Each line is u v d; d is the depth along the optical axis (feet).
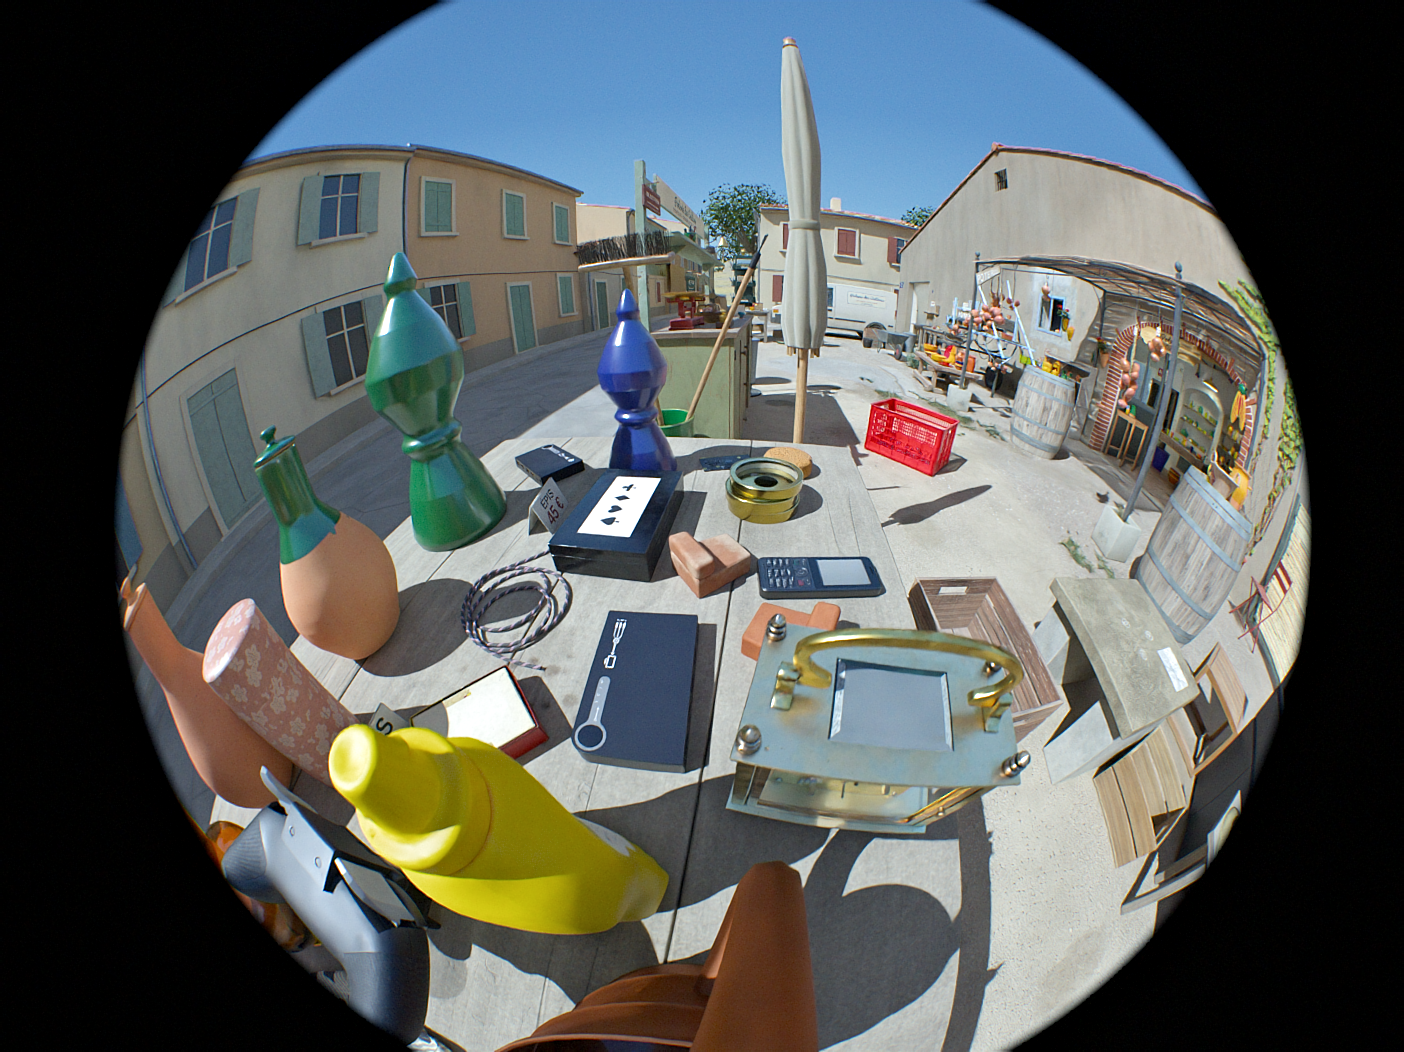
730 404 5.673
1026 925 0.936
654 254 2.928
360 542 0.778
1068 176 5.461
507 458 2.089
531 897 0.175
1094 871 0.964
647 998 0.175
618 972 0.306
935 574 4.952
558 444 2.218
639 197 3.835
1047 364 7.965
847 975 0.281
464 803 0.179
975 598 3.700
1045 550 5.278
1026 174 8.581
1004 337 14.146
